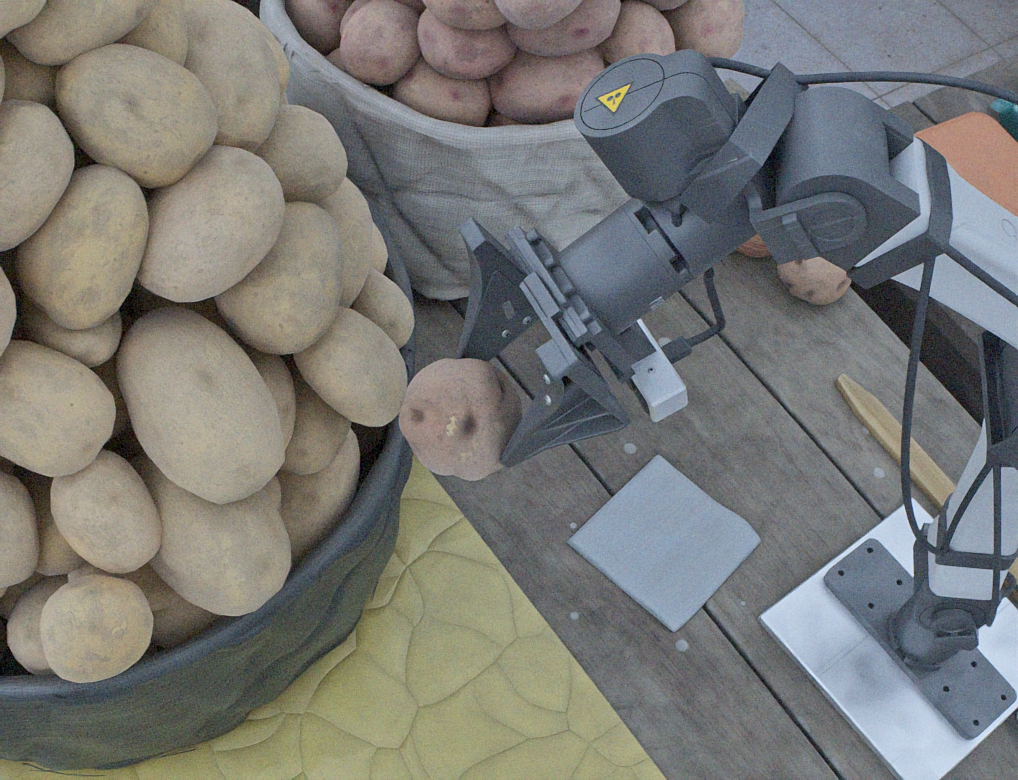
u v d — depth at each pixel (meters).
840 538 1.156
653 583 1.117
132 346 0.723
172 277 0.682
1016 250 0.641
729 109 0.611
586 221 1.119
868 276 0.649
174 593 0.823
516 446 0.736
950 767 1.057
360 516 0.881
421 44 0.979
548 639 1.094
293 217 0.760
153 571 0.812
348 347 0.792
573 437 0.743
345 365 0.792
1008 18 2.696
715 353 1.233
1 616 0.895
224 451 0.718
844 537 1.157
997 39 2.657
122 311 0.798
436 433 0.726
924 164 0.623
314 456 0.840
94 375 0.710
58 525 0.742
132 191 0.655
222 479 0.727
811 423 1.207
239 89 0.705
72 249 0.654
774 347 1.241
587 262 0.670
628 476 1.169
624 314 0.680
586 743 1.058
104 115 0.633
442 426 0.724
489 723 1.060
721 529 1.136
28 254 0.664
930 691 1.075
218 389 0.721
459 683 1.074
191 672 0.854
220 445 0.717
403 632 1.089
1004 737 1.085
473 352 0.764
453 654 1.084
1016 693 1.079
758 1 2.634
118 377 0.735
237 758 1.034
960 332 1.278
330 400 0.810
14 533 0.738
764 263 1.286
